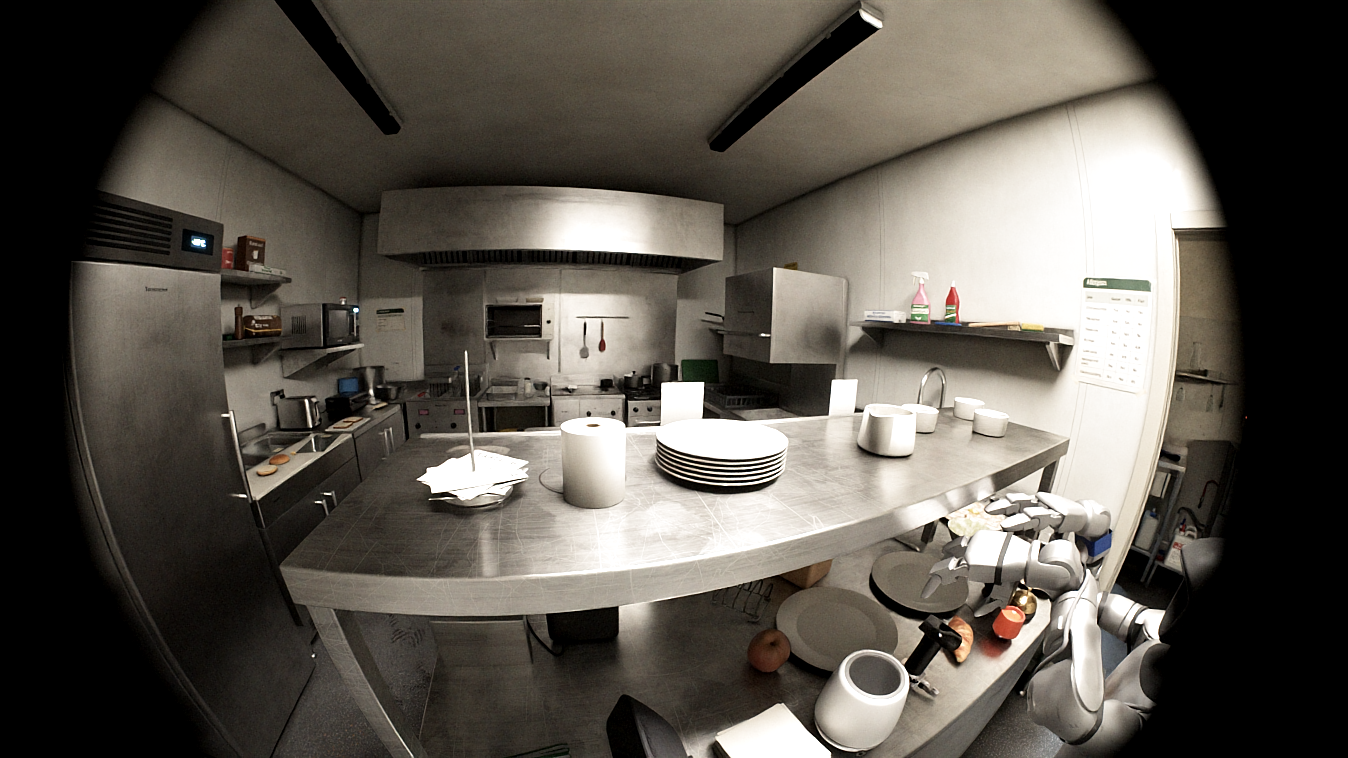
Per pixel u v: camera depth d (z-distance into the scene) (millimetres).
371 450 1997
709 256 2709
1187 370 1097
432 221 2148
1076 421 937
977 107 1039
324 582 204
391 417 2356
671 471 437
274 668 760
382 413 2234
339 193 2161
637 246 2557
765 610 727
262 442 1503
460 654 519
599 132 1836
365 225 2781
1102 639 908
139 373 440
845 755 360
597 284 3496
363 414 2171
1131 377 707
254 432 1466
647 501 385
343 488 1601
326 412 2140
